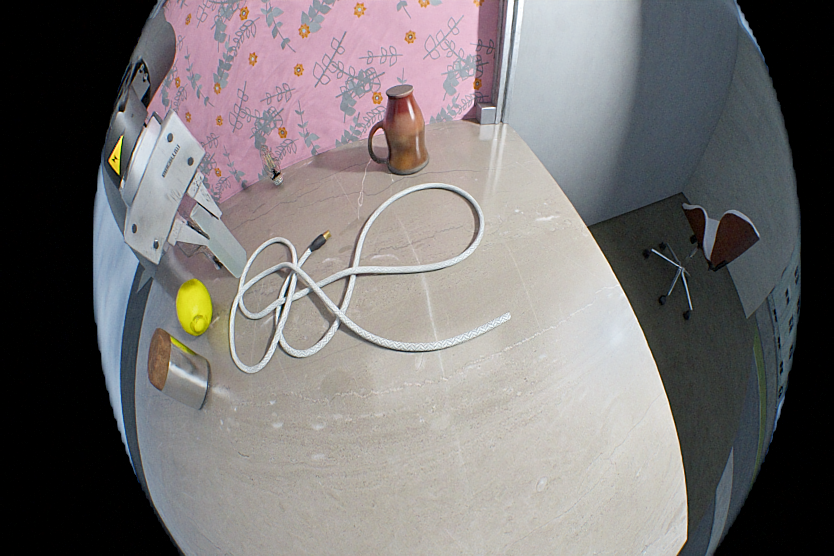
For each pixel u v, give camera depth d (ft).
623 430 0.479
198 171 0.308
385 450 0.510
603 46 1.519
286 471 0.428
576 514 0.373
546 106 2.023
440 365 0.645
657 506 0.276
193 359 0.443
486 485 0.459
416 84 1.259
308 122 1.175
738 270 2.959
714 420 1.528
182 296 0.479
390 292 0.779
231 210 1.113
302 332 0.686
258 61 0.739
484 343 0.679
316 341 0.672
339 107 1.196
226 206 1.152
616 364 0.602
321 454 0.481
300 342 0.665
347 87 1.125
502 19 1.007
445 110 1.453
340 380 0.609
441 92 1.346
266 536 0.270
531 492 0.436
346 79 1.086
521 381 0.610
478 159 1.227
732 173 2.736
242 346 0.627
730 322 2.568
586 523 0.347
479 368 0.638
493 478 0.468
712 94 1.906
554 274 0.810
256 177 1.244
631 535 0.260
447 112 1.468
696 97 2.059
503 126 1.484
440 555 0.351
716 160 3.525
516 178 1.134
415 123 0.985
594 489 0.402
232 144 0.973
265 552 0.226
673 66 1.596
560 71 1.731
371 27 0.916
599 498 0.381
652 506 0.287
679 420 1.993
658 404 0.488
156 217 0.170
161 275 0.786
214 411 0.453
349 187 1.116
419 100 1.347
